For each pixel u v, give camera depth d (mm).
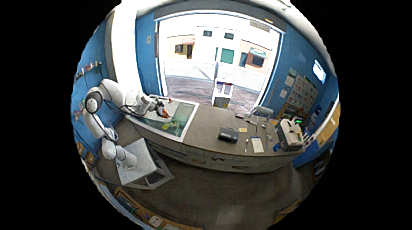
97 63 492
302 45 630
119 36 604
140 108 485
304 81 1108
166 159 1222
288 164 1037
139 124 682
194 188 898
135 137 1400
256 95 3587
